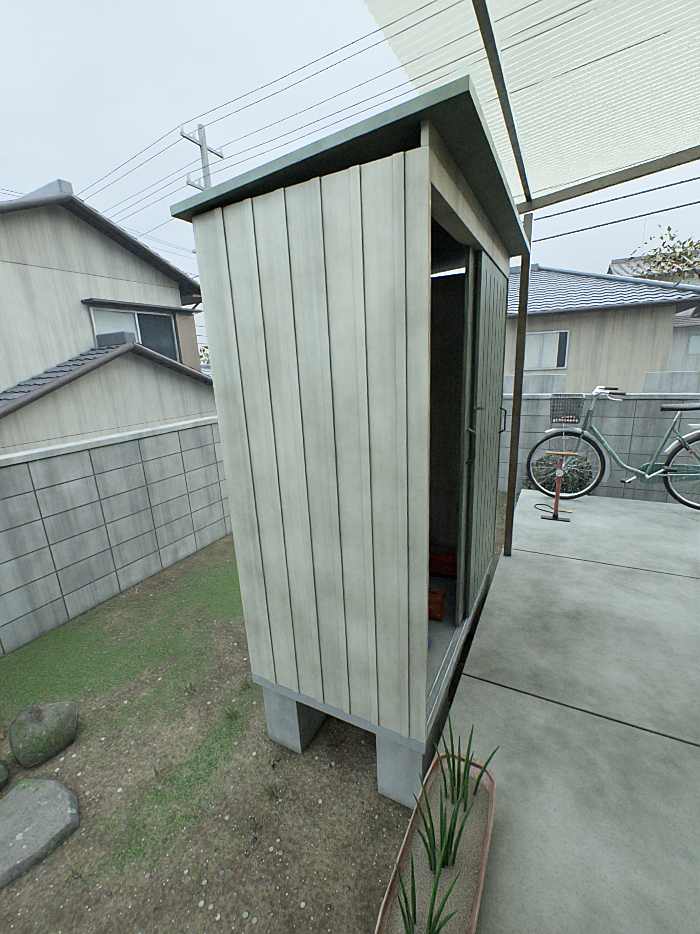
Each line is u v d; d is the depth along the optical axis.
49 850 1.473
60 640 2.680
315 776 1.716
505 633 2.028
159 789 1.690
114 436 3.107
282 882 1.363
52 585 2.782
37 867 1.432
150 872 1.406
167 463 3.533
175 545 3.682
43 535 2.707
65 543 2.836
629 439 4.359
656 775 1.311
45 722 1.865
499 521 4.258
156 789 1.690
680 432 4.133
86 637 2.700
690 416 4.061
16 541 2.570
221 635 2.658
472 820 1.084
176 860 1.438
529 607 2.226
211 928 1.255
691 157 1.890
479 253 1.626
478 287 1.660
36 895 1.352
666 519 3.267
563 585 2.419
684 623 2.029
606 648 1.889
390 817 1.545
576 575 2.520
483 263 1.655
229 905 1.309
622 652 1.858
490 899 1.031
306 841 1.480
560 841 1.147
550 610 2.191
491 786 1.164
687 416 4.072
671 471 3.225
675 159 1.917
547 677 1.738
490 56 1.127
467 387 1.715
